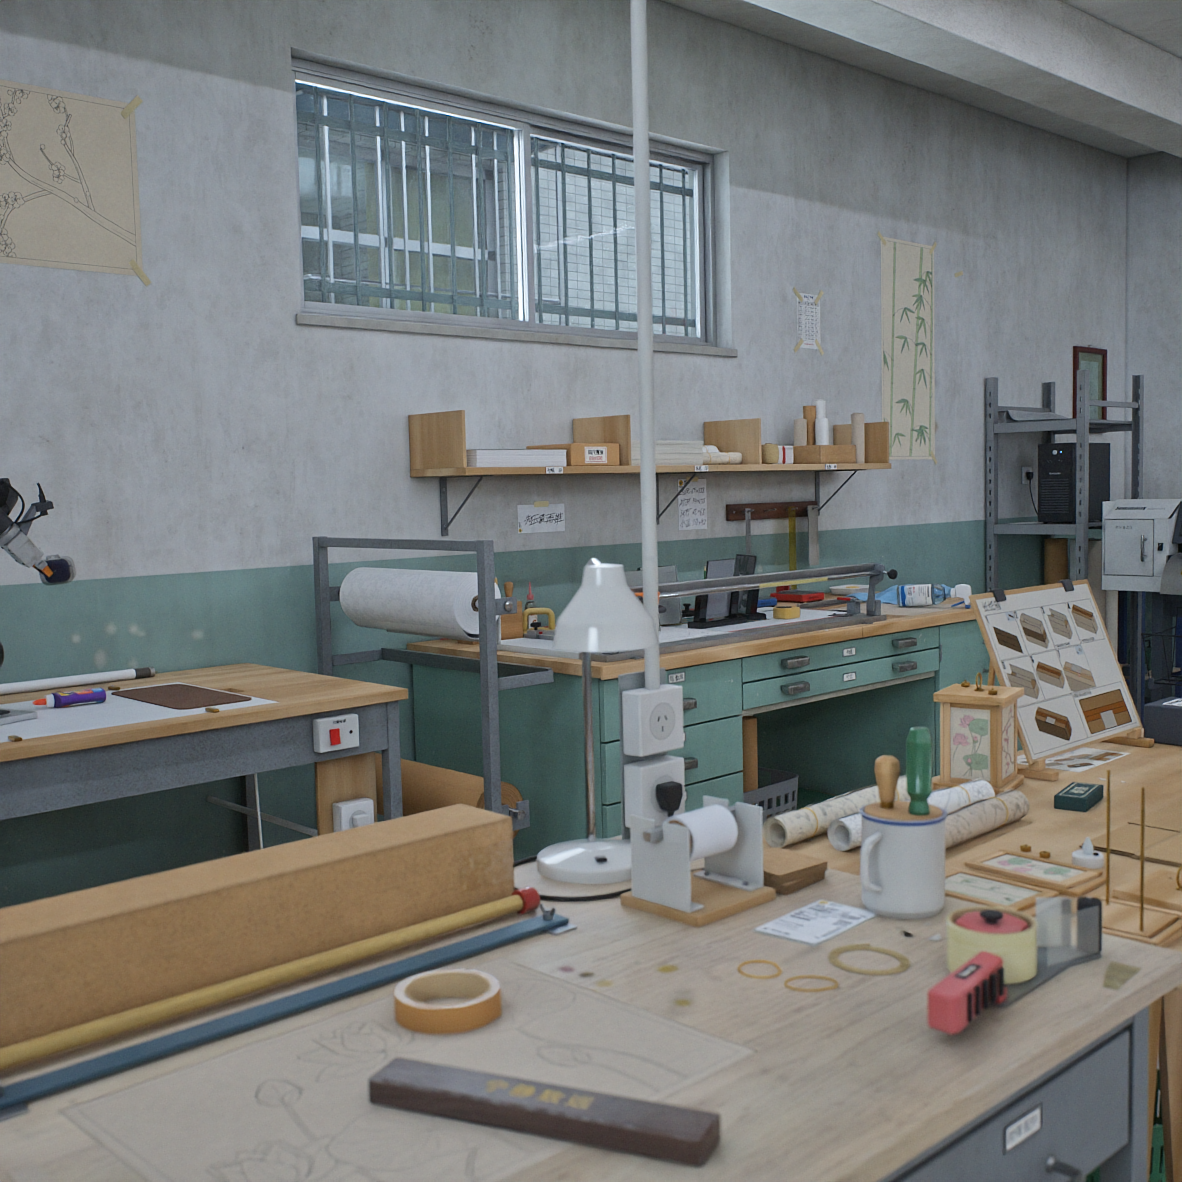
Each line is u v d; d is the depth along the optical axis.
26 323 3.123
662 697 1.787
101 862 3.302
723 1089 1.059
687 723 3.538
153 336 3.338
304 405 3.644
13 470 3.117
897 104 5.511
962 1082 1.061
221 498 3.485
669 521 4.668
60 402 3.185
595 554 4.425
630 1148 0.958
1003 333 6.171
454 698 3.773
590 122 4.382
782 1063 1.104
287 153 3.575
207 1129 1.013
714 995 1.254
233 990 1.254
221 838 3.525
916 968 1.310
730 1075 1.084
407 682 3.919
